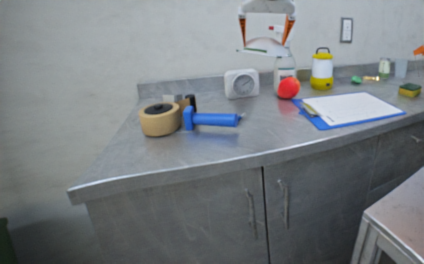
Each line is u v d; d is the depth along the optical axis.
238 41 0.827
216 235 0.465
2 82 0.554
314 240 0.628
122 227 0.364
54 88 0.594
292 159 0.498
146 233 0.388
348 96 0.779
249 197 0.424
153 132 0.459
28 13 0.537
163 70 0.732
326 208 0.602
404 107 0.688
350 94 0.801
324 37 0.981
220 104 0.689
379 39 1.126
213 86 0.813
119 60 0.654
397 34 1.178
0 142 0.586
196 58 0.775
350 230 0.701
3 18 0.526
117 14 0.617
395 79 1.052
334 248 0.695
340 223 0.659
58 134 0.627
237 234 0.490
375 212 0.343
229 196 0.452
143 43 0.678
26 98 0.577
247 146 0.459
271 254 0.564
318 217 0.600
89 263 0.776
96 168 0.342
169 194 0.391
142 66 0.695
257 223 0.507
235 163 0.416
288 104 0.705
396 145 0.666
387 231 0.305
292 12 0.503
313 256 0.655
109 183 0.319
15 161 0.608
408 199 0.367
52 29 0.560
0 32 0.531
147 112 0.466
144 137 0.459
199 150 0.431
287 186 0.463
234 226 0.480
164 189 0.384
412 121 0.638
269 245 0.550
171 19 0.700
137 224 0.376
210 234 0.457
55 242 0.710
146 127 0.455
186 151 0.423
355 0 1.002
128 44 0.656
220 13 0.770
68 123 0.630
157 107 0.485
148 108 0.487
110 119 0.683
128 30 0.645
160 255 0.414
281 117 0.608
